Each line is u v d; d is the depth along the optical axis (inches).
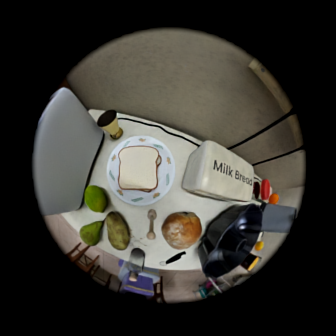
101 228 5.65
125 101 7.52
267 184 6.13
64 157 3.17
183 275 26.97
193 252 6.87
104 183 7.22
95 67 2.51
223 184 4.93
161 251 6.50
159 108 7.79
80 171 5.23
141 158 7.18
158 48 2.01
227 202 8.88
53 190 2.17
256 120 4.25
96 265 17.71
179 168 8.80
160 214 7.54
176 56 2.52
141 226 6.95
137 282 6.52
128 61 2.90
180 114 7.81
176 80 4.42
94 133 6.00
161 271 26.88
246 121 5.02
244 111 4.35
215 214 8.33
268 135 4.42
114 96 6.79
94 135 6.07
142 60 2.95
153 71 3.92
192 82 4.23
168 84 4.92
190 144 9.62
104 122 6.66
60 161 2.83
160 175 8.20
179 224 5.91
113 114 6.63
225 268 4.18
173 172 8.13
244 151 8.51
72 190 4.31
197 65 2.83
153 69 3.74
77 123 3.57
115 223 5.23
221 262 5.45
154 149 7.57
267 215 7.08
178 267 6.01
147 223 7.13
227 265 4.48
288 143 2.86
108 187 7.22
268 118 3.22
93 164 7.04
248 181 5.44
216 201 8.69
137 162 7.04
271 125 2.58
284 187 8.60
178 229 5.58
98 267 16.30
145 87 5.53
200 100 5.51
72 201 4.26
